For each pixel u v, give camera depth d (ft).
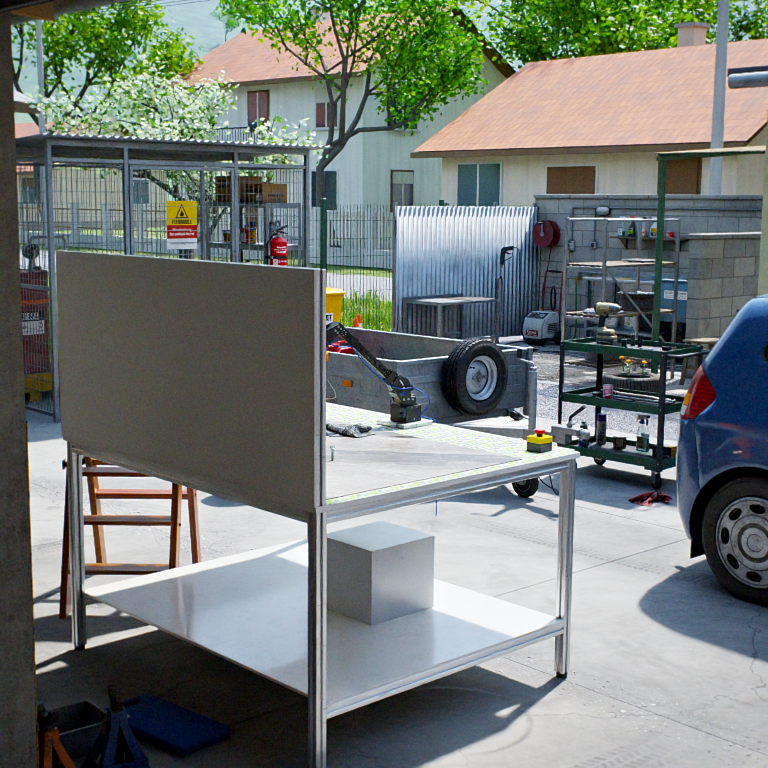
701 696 14.908
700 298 41.187
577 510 23.789
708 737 13.768
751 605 18.285
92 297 14.964
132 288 14.291
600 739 13.691
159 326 13.956
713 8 131.047
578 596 18.622
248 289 12.685
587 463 28.055
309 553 12.452
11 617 10.789
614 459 26.055
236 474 13.147
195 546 19.439
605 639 16.809
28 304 35.346
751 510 19.268
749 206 45.341
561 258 52.039
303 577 16.891
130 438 14.637
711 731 13.928
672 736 13.787
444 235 48.931
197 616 15.285
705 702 14.731
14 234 10.402
